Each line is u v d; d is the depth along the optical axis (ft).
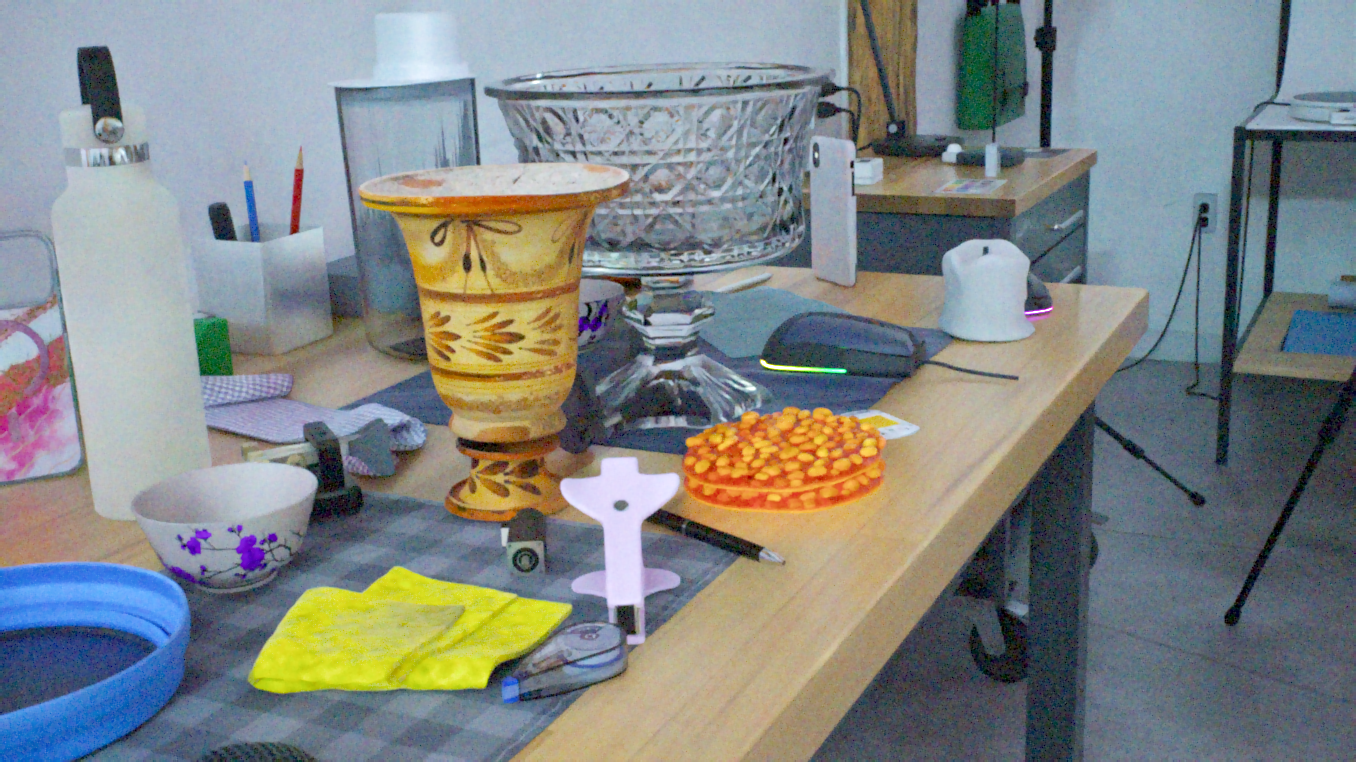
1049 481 4.795
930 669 8.817
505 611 2.568
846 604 2.583
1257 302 14.499
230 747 1.937
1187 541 10.520
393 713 2.263
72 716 2.114
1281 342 12.382
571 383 3.038
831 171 4.931
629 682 2.337
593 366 4.124
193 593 2.726
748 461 3.105
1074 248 9.268
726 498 3.048
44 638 2.538
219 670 2.424
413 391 3.953
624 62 7.536
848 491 3.050
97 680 2.370
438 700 2.298
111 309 2.979
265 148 5.302
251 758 2.054
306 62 5.454
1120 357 4.434
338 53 5.606
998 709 8.329
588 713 2.247
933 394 3.759
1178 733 8.007
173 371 3.065
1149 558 10.260
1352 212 13.933
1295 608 9.422
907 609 2.751
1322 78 13.228
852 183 4.861
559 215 2.835
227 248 4.335
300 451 3.070
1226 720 8.120
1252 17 13.885
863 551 2.806
